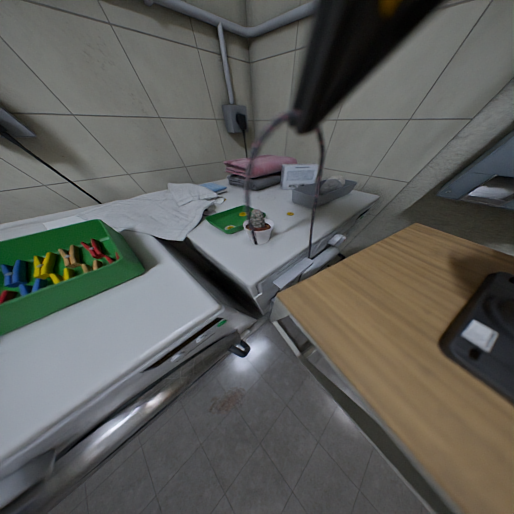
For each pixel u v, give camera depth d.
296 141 0.511
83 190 0.364
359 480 0.546
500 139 0.272
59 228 0.211
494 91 0.244
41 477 0.122
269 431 0.631
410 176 0.386
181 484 0.536
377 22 0.054
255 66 0.432
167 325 0.150
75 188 0.385
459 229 0.402
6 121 0.255
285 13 0.320
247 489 0.530
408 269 0.176
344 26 0.051
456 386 0.097
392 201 0.458
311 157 0.517
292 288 0.154
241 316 0.342
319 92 0.069
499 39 0.216
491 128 0.270
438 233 0.237
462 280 0.165
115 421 0.195
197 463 0.570
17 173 0.316
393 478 0.549
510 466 0.074
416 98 0.296
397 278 0.166
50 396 0.111
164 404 0.227
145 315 0.158
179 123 0.427
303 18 0.315
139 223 0.300
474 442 0.080
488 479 0.072
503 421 0.086
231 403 0.693
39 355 0.130
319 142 0.102
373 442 0.207
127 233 0.275
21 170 0.316
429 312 0.136
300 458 0.580
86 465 0.172
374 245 0.211
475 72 0.243
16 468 0.116
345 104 0.368
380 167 0.413
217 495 0.521
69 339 0.140
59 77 0.274
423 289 0.155
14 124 0.261
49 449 0.133
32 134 0.278
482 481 0.071
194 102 0.416
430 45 0.250
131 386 0.160
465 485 0.070
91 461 0.175
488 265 0.183
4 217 0.344
